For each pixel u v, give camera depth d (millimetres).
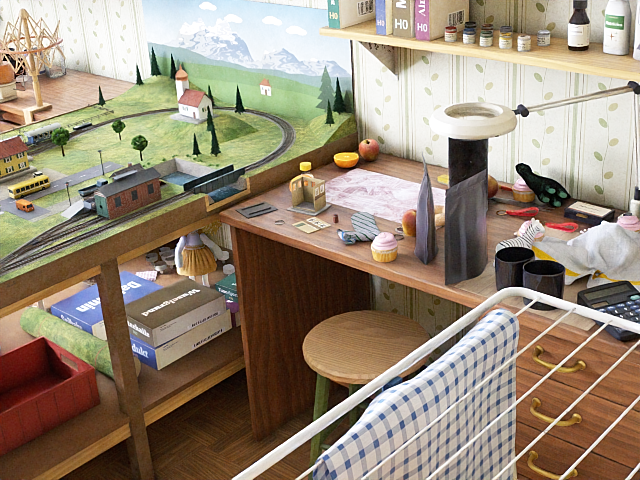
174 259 3306
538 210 2326
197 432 2848
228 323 2900
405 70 2647
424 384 1410
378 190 2538
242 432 2835
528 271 1930
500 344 1544
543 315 1881
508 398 1630
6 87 3397
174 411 2956
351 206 2449
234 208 2488
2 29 4090
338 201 2485
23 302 2190
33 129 3078
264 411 2770
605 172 2328
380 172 2663
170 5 3240
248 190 2563
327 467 1339
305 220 2382
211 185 2493
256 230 2385
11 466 2346
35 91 3259
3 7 4020
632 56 2087
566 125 2357
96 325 2854
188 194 2457
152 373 2706
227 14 3059
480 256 2054
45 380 2697
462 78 2523
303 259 2734
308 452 2728
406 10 2342
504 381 1606
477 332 1539
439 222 2291
